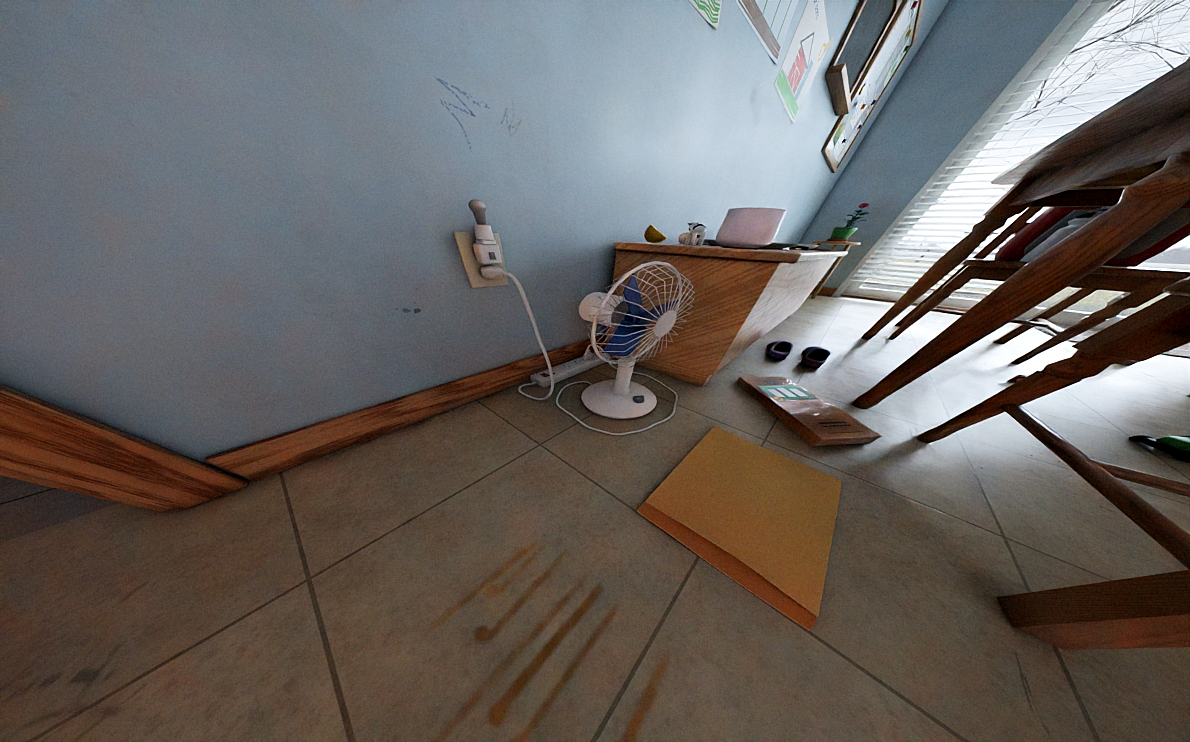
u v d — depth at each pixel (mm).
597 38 360
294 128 240
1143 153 381
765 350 949
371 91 257
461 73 292
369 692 213
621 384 557
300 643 236
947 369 871
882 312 1639
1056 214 825
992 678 236
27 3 155
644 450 471
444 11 260
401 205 321
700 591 285
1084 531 370
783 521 352
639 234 662
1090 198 681
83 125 183
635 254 579
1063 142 482
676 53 451
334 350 360
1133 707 225
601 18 350
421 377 475
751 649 246
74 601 254
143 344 252
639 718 207
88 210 200
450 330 461
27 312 206
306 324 325
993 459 493
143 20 177
